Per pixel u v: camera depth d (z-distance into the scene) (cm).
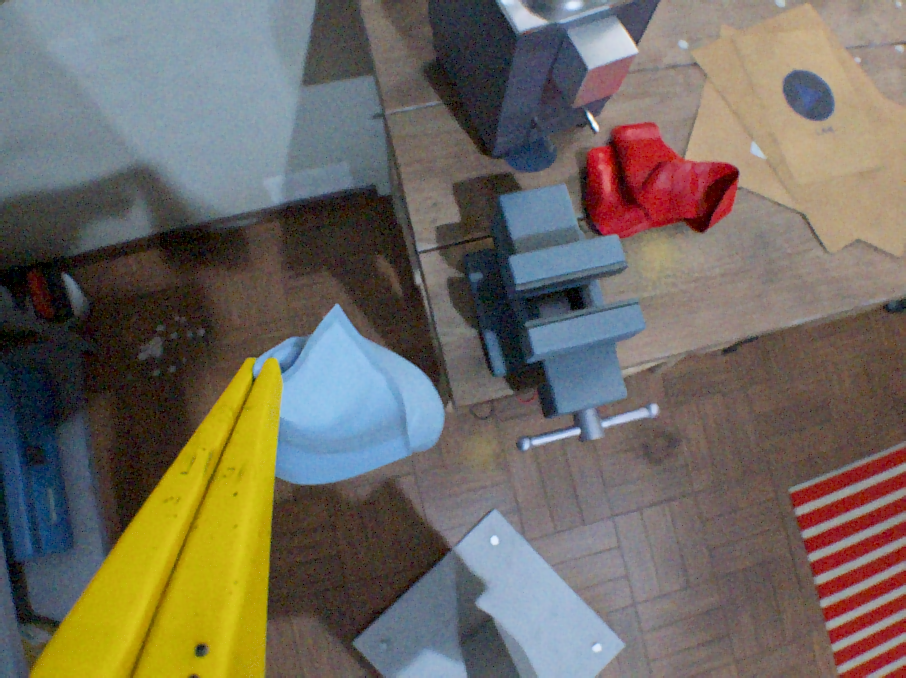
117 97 91.9
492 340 56.8
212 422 16.8
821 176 63.1
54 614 119.4
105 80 87.2
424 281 59.5
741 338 61.1
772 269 61.2
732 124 64.1
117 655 10.6
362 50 97.8
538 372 57.9
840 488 144.8
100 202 121.3
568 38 44.0
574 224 51.5
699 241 61.3
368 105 114.0
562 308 54.0
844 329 153.6
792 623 138.1
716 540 141.4
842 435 147.9
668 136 63.5
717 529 141.9
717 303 60.1
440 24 56.3
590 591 137.9
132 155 108.7
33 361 129.9
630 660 135.1
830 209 62.5
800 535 142.5
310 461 34.7
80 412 128.3
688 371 149.2
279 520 137.7
